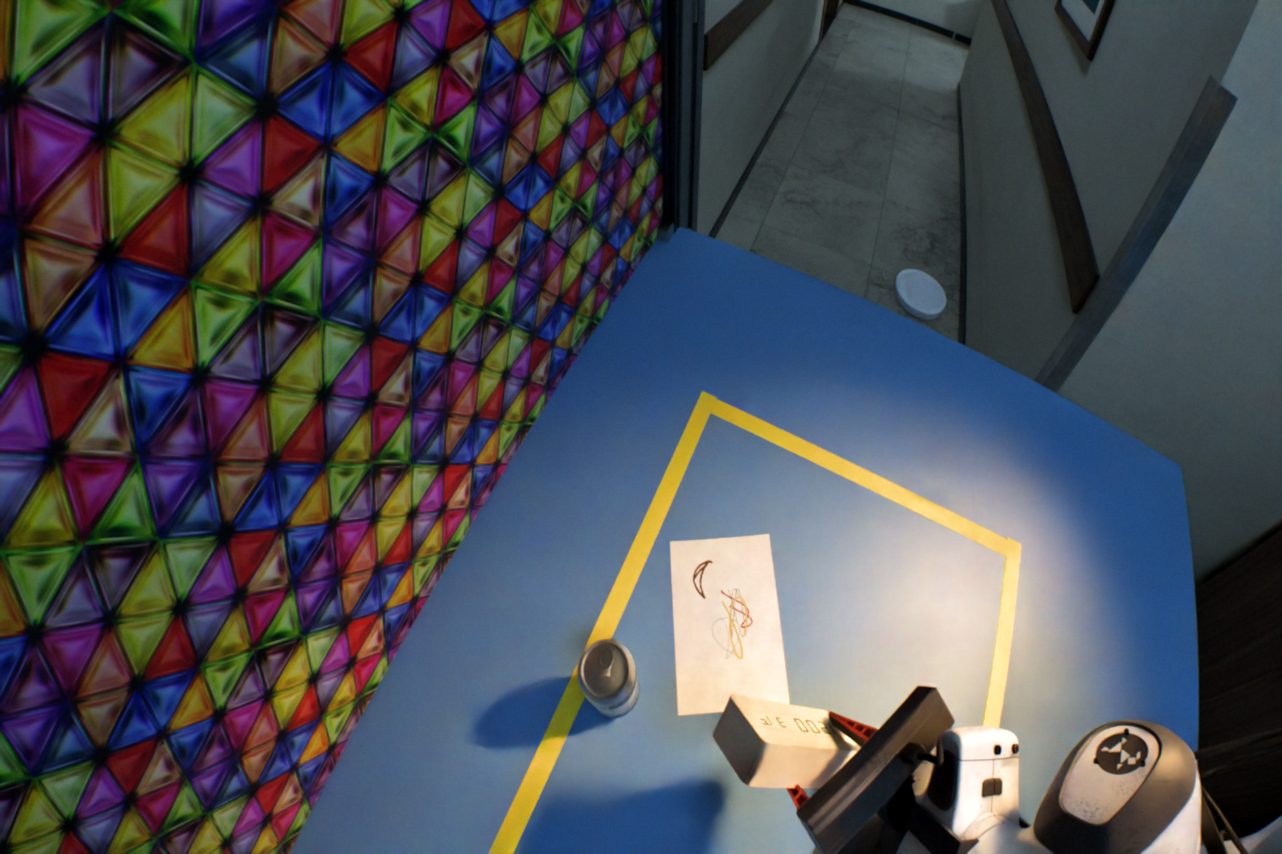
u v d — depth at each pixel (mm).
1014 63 1937
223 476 330
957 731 265
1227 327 771
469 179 507
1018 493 747
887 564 697
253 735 404
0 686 152
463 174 496
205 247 267
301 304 364
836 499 752
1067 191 1189
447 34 402
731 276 996
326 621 488
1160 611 620
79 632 217
